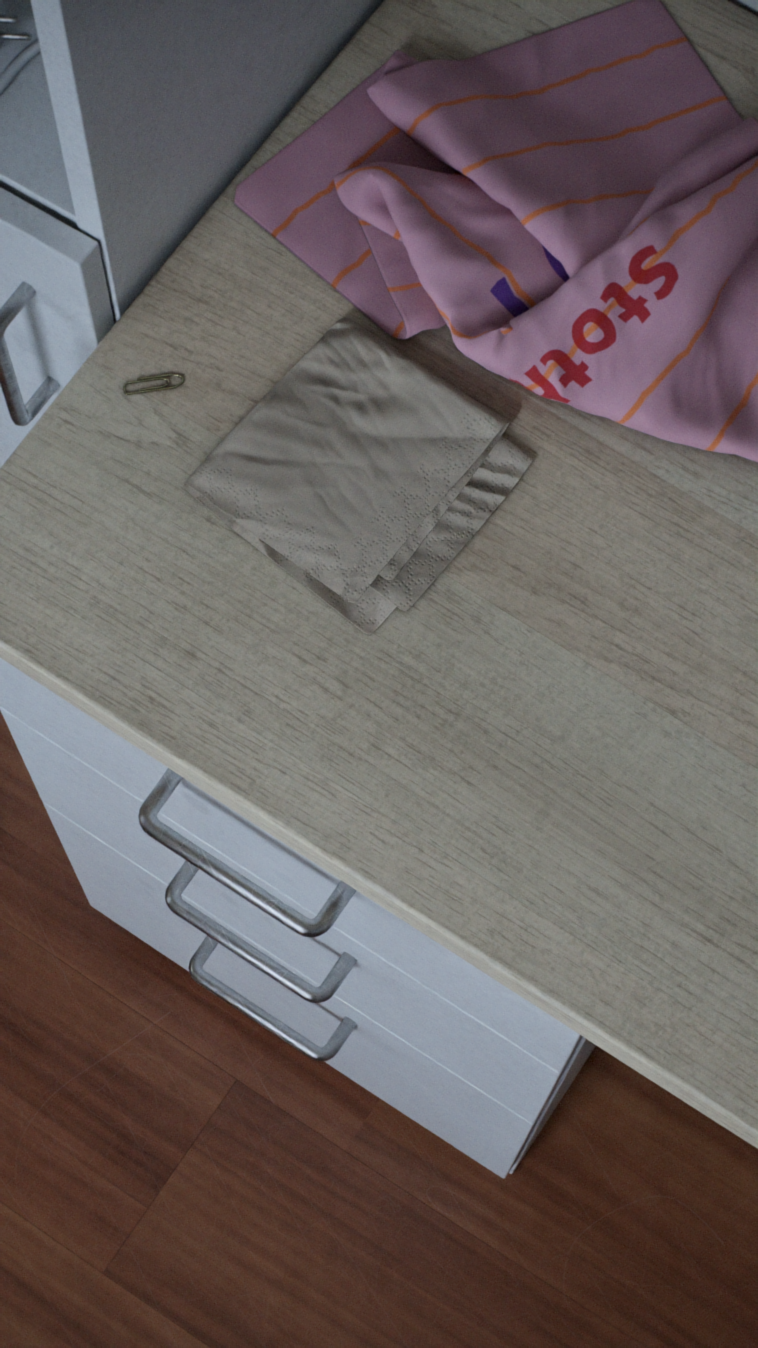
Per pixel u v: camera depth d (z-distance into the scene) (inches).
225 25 42.29
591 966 41.68
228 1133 70.57
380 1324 68.74
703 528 44.38
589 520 44.43
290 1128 70.63
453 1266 69.30
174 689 43.33
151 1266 69.27
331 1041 58.59
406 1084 62.53
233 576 44.05
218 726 43.10
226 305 45.90
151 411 45.15
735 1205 69.86
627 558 44.18
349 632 43.69
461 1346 68.53
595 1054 71.36
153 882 59.03
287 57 46.08
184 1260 69.34
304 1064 71.26
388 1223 69.71
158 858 55.62
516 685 43.36
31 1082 71.04
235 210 46.62
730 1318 68.76
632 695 43.31
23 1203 69.86
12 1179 70.09
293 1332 68.66
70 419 45.10
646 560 44.17
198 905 58.05
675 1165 70.26
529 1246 69.49
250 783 42.76
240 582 44.01
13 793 73.98
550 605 43.87
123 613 43.81
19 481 44.68
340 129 47.15
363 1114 70.77
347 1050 63.58
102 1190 70.00
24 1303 68.88
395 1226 69.68
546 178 45.80
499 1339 68.59
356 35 48.05
